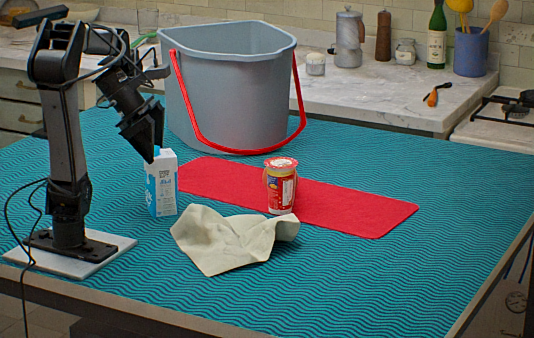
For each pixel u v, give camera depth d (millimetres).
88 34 2028
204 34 2846
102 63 2219
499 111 3260
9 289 2106
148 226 2256
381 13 3568
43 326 3684
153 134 2220
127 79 2233
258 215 2265
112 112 2989
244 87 2592
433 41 3494
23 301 2025
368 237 2201
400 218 2294
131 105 2223
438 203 2382
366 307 1924
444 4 3552
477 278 2031
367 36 3700
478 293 1992
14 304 3832
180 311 1907
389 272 2058
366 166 2599
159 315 1931
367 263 2095
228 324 1866
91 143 2745
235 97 2600
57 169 2056
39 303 2079
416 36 3635
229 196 2406
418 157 2660
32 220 2279
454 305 1929
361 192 2432
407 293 1975
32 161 2619
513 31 3473
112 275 2038
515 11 3448
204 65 2587
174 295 1964
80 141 2050
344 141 2769
